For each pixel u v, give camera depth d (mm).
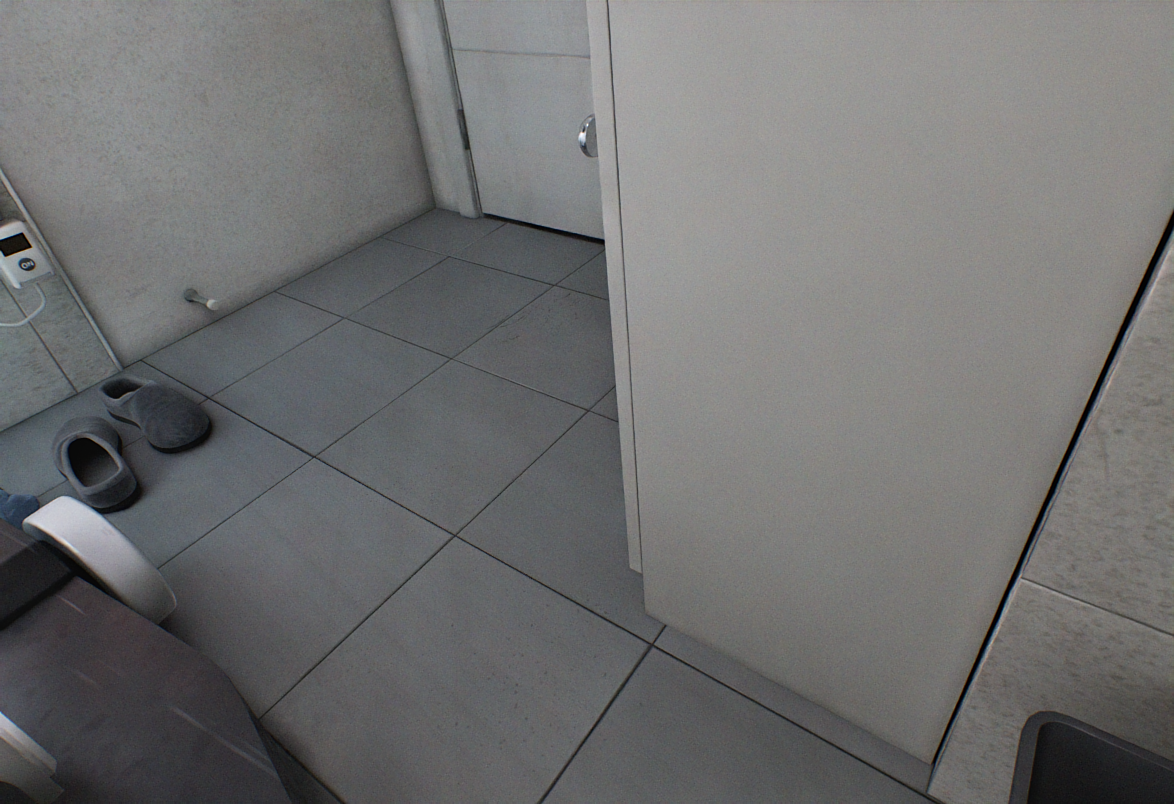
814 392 552
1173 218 385
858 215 456
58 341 1359
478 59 1664
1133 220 372
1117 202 372
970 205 414
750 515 673
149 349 1509
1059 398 443
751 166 481
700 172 507
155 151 1405
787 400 572
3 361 1299
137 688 672
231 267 1601
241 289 1636
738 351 575
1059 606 491
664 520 759
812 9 407
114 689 674
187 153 1454
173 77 1393
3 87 1197
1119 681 495
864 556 614
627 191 554
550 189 1750
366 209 1850
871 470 560
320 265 1788
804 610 702
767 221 497
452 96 1750
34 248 1214
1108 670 495
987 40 367
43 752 510
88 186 1332
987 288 433
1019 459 481
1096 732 442
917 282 457
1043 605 498
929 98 397
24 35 1200
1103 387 412
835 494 596
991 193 404
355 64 1700
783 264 508
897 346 489
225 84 1474
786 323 533
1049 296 415
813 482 603
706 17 445
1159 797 436
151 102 1375
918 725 694
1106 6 335
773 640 759
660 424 679
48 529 816
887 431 531
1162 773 427
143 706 657
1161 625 454
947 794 676
